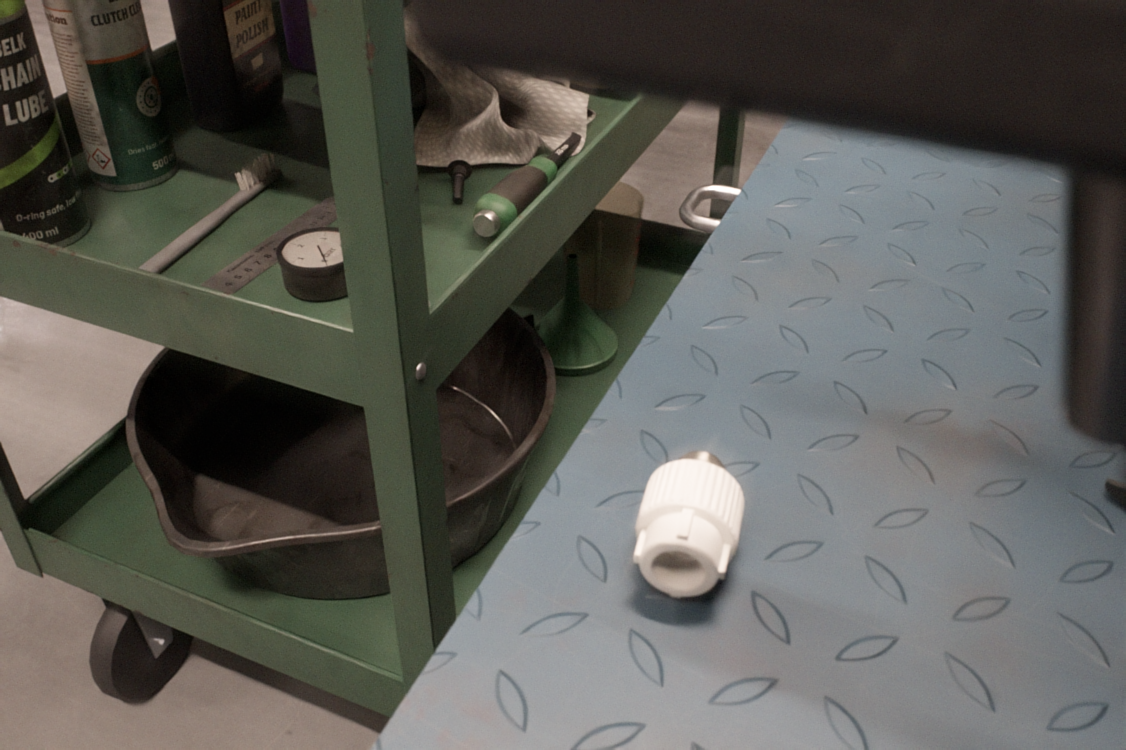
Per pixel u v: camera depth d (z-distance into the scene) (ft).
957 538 1.388
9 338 4.922
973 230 2.045
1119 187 0.379
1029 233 2.036
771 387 1.647
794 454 1.521
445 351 1.962
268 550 2.599
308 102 3.030
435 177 2.651
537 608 1.293
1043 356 1.713
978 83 0.351
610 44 0.398
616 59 0.401
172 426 3.102
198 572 2.899
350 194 1.638
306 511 3.071
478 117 2.721
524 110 2.863
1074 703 1.182
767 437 1.551
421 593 2.170
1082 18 0.327
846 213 2.097
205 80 2.768
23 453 4.274
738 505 1.312
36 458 4.250
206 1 2.632
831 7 0.357
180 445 3.127
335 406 3.460
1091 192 0.390
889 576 1.335
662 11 0.382
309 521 3.039
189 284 1.945
